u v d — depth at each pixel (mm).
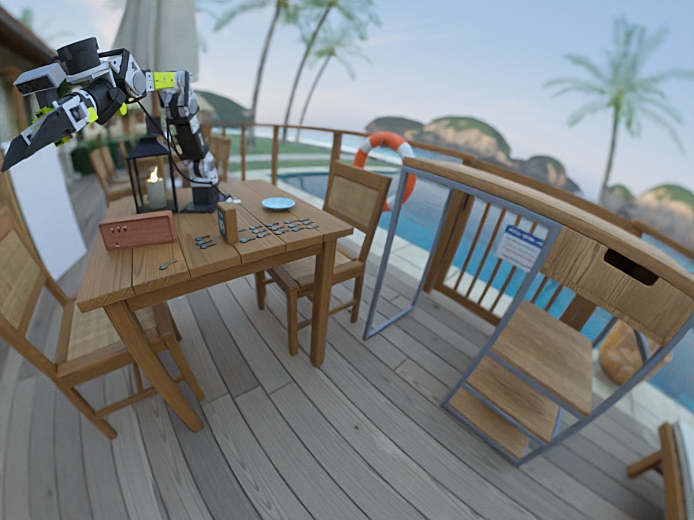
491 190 631
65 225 1274
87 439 538
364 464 757
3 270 306
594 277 460
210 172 719
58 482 355
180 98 476
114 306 388
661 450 447
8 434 352
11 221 368
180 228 608
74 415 584
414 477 720
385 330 1415
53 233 1145
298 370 1097
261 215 754
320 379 1073
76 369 428
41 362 351
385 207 1731
